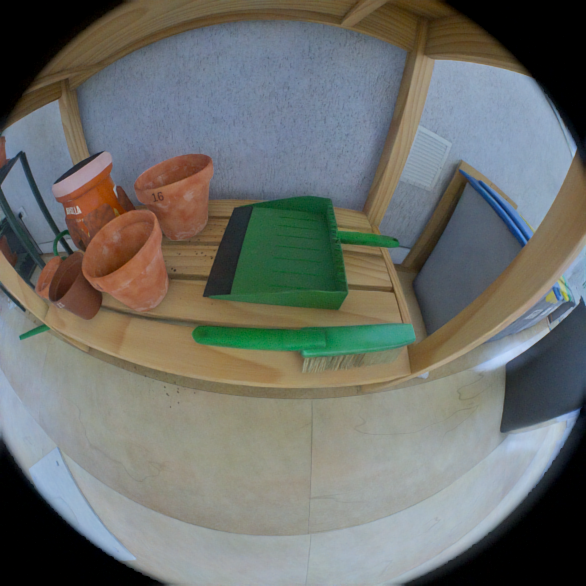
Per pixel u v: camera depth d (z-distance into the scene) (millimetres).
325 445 348
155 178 332
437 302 484
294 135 368
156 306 292
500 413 310
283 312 308
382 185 397
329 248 391
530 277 76
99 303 269
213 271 340
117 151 330
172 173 357
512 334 509
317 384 251
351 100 284
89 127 229
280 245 382
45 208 262
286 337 212
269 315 303
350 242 348
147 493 196
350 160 409
